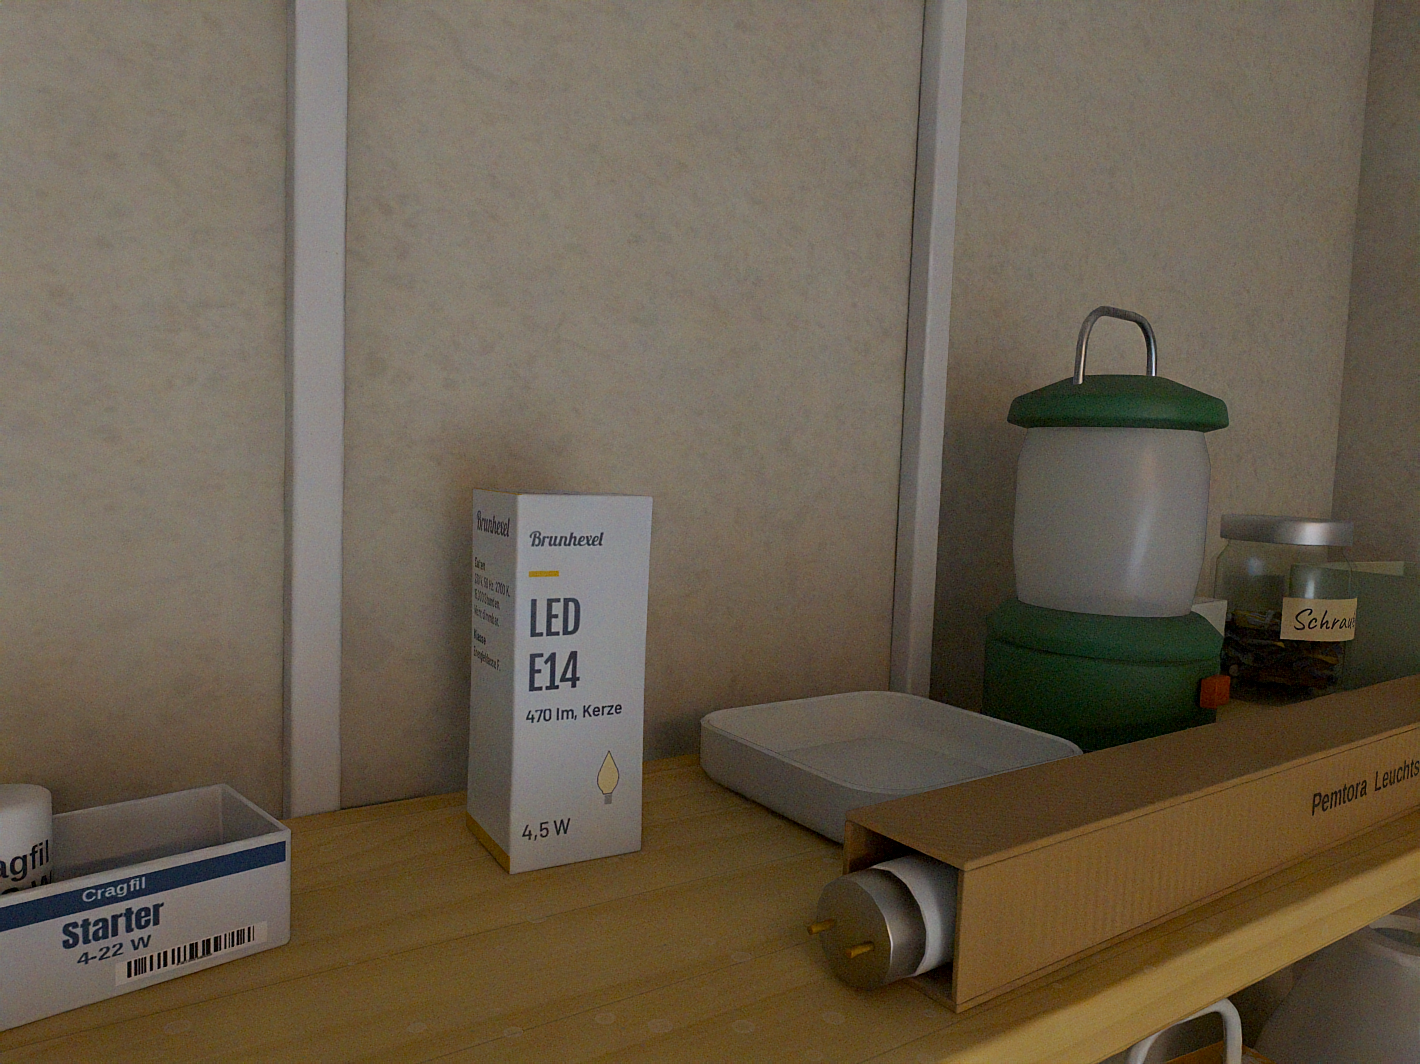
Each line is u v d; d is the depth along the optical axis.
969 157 0.499
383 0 0.335
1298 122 0.673
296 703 0.325
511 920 0.257
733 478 0.433
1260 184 0.653
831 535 0.468
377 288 0.342
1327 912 0.296
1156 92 0.581
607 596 0.292
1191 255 0.615
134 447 0.305
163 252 0.305
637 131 0.393
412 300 0.349
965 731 0.407
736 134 0.419
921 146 0.474
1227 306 0.643
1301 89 0.672
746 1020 0.215
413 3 0.341
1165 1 0.579
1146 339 0.456
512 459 0.375
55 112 0.287
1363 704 0.391
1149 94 0.578
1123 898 0.257
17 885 0.211
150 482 0.308
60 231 0.290
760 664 0.450
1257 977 0.274
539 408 0.379
